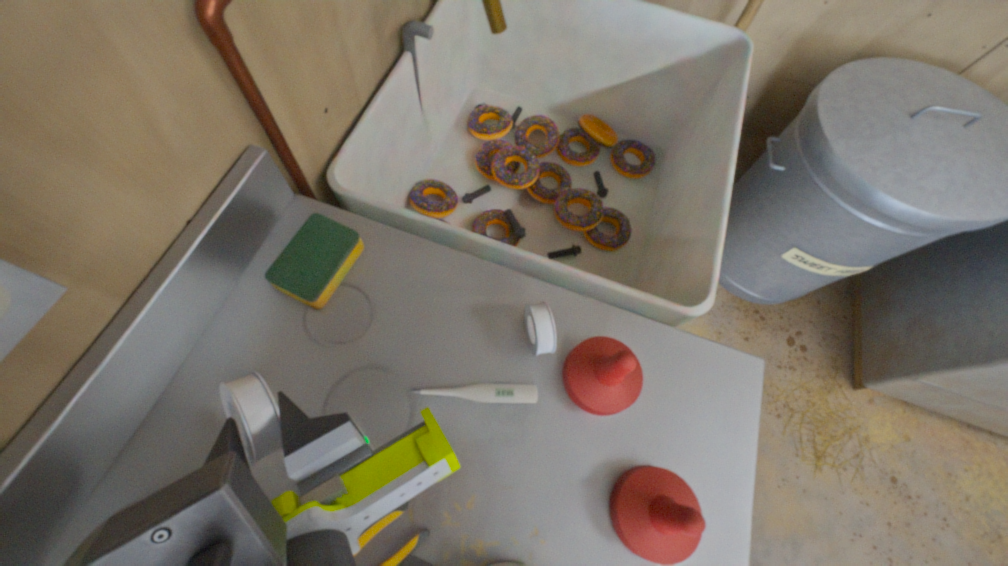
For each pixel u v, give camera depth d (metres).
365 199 0.594
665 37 0.849
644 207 0.996
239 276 0.490
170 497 0.148
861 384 1.410
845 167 0.982
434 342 0.480
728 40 0.816
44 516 0.363
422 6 0.755
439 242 0.628
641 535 0.391
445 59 0.872
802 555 1.224
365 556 0.394
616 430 0.456
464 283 0.511
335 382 0.454
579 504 0.425
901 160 0.971
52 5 0.271
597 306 0.511
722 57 0.843
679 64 0.884
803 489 1.294
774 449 1.334
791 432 1.359
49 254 0.316
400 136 0.788
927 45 1.149
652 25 0.838
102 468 0.400
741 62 0.781
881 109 1.023
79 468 0.377
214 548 0.143
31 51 0.269
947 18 1.092
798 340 1.488
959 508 1.309
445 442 0.234
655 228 0.920
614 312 0.510
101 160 0.326
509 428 0.449
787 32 1.220
